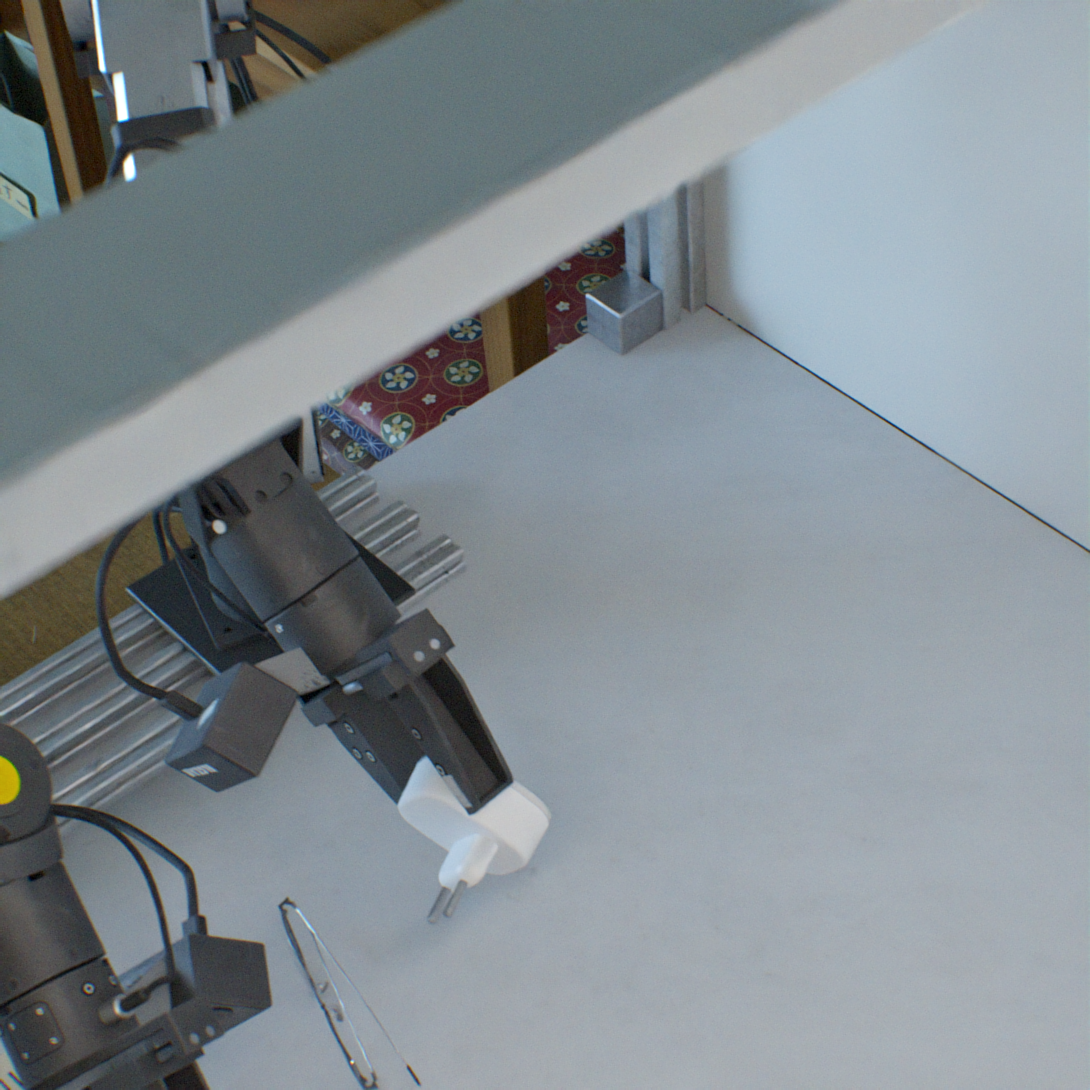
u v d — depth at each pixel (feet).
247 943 3.770
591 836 4.517
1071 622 4.820
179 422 0.870
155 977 3.692
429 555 4.985
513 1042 4.207
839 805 4.530
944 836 4.463
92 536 0.869
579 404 5.382
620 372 5.450
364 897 4.451
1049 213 4.536
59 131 8.994
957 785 4.546
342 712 3.992
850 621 4.862
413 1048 4.211
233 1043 4.243
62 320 0.884
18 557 0.850
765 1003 4.230
